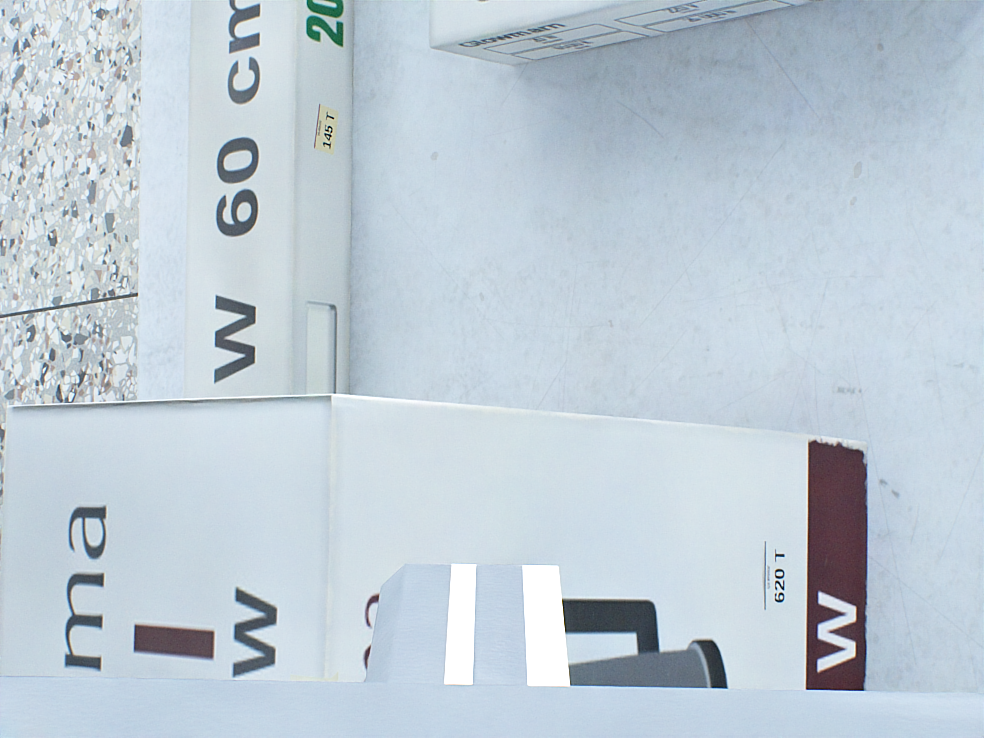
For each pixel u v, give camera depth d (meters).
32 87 1.676
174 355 1.120
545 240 0.941
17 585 0.770
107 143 1.602
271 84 1.025
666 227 0.894
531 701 0.140
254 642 0.678
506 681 0.174
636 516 0.738
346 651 0.660
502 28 0.900
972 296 0.790
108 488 0.735
